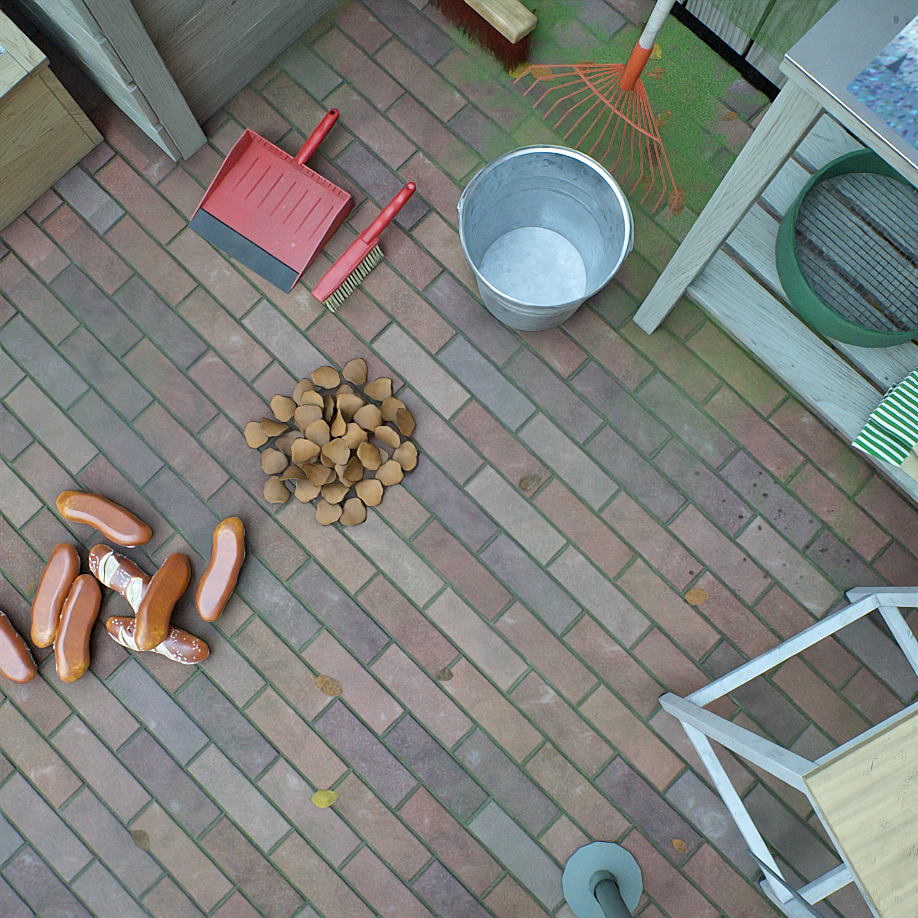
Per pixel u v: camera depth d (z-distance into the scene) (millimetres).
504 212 1617
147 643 1485
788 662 1580
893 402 1361
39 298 1688
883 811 882
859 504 1626
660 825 1539
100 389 1660
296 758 1559
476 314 1679
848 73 821
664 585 1601
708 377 1659
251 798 1549
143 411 1658
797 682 1574
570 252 1691
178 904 1523
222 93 1711
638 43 1456
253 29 1638
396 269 1696
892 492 1625
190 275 1697
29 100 1513
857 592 1531
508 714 1568
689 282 1380
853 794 884
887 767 888
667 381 1658
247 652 1587
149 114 1540
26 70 1440
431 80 1752
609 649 1584
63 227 1709
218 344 1673
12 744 1564
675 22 1769
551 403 1653
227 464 1638
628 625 1591
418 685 1577
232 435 1646
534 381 1659
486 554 1610
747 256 1423
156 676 1583
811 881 1524
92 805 1549
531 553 1613
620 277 1689
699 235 1244
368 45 1763
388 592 1602
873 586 1599
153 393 1663
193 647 1539
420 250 1698
